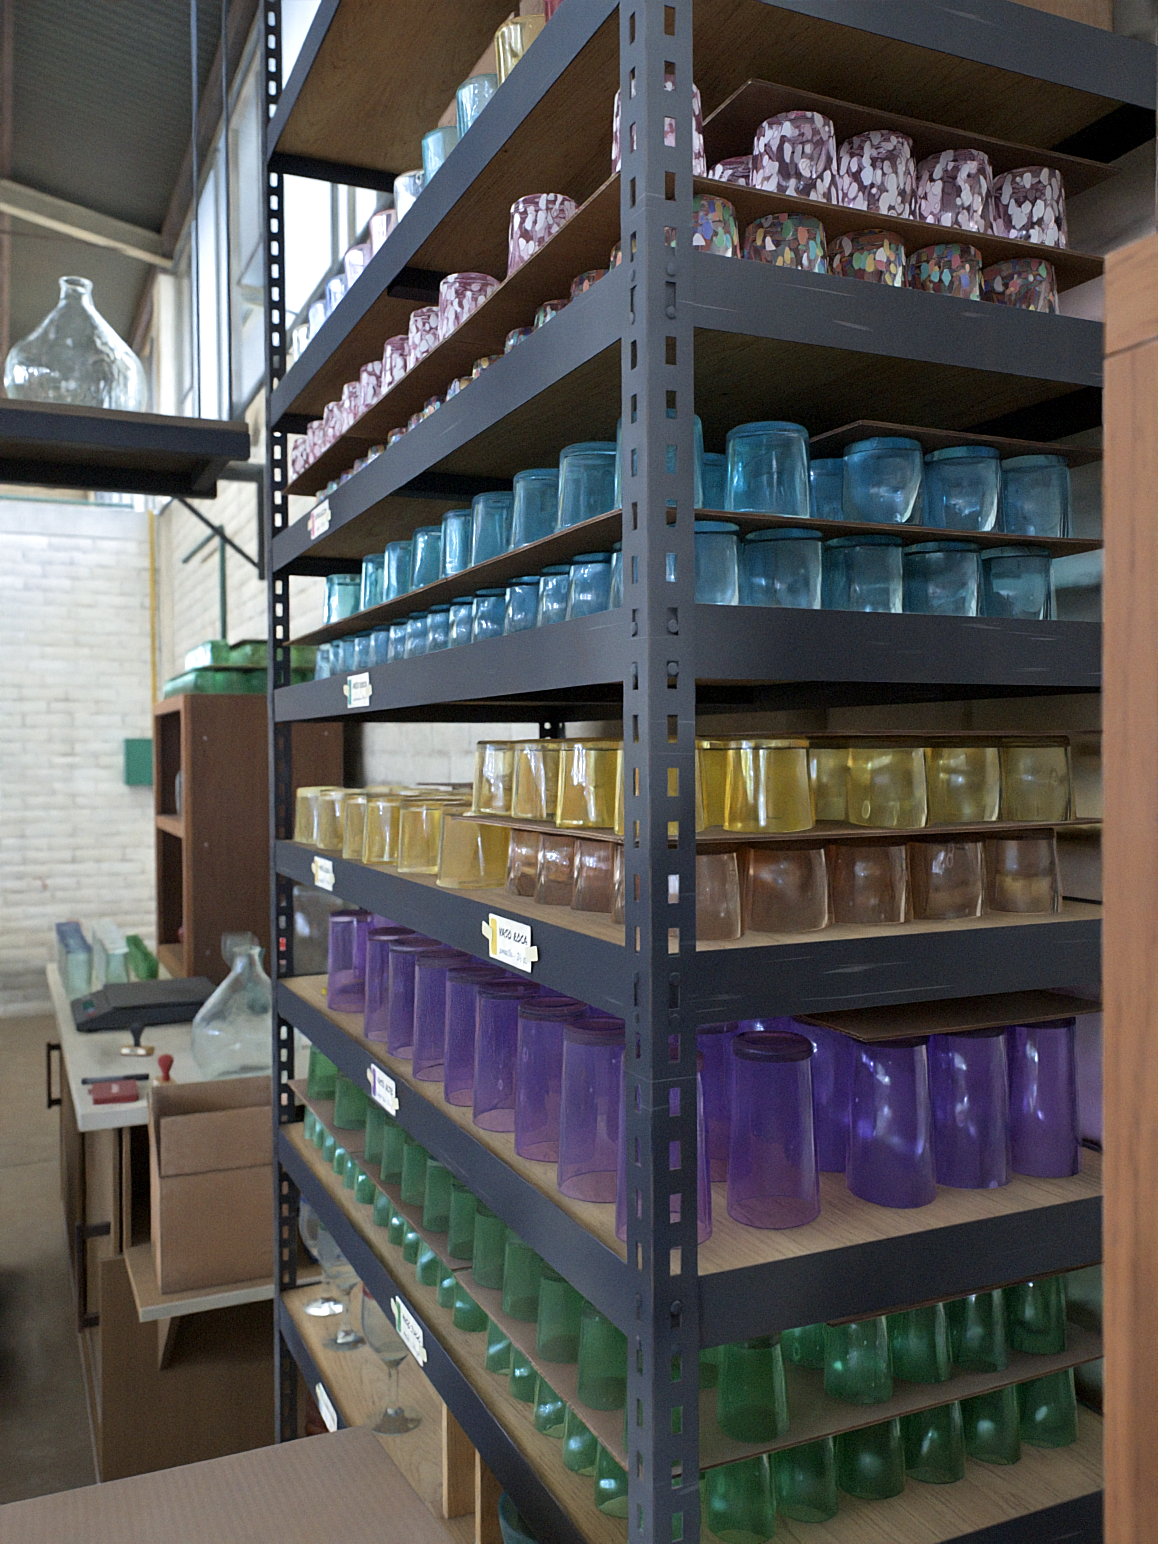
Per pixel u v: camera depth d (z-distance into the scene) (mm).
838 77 1089
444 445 1290
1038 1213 1045
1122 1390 518
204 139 6555
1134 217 1231
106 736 8029
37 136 7161
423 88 1934
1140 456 503
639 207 889
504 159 1234
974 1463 1125
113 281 9052
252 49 5472
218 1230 2326
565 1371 1117
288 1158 2052
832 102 1004
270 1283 2337
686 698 900
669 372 890
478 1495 1395
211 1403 2584
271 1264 2363
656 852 892
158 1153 2491
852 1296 969
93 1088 2591
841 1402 1064
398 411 1596
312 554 2145
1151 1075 502
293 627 4745
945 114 1154
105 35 6079
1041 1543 1051
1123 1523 519
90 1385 3010
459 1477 1503
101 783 8023
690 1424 910
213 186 6480
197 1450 2575
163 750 4311
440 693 1313
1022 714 1364
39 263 8982
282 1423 2171
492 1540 1398
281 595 2150
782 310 931
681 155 892
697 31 1018
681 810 899
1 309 9977
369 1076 1577
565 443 1383
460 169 1234
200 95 6459
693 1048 906
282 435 2147
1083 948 1062
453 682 1274
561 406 1235
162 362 7992
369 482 1551
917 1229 1010
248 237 7948
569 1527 1037
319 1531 931
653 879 891
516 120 1101
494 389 1158
